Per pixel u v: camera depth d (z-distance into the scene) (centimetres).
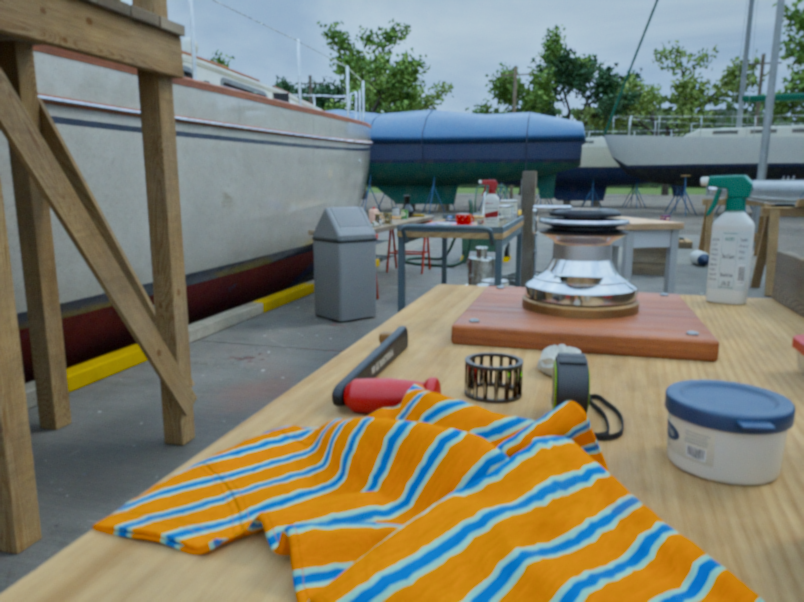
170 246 242.3
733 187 123.0
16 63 245.2
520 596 34.1
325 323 480.2
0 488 179.5
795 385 76.0
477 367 69.4
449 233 308.5
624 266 464.2
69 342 349.3
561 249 103.2
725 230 124.1
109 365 347.4
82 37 190.0
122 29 205.9
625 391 73.6
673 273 472.0
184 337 254.0
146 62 217.8
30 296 263.7
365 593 33.0
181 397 250.7
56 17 180.5
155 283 246.6
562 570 35.0
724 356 88.5
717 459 50.7
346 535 39.5
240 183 454.8
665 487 50.5
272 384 335.2
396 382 64.8
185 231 401.9
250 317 494.9
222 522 44.3
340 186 675.5
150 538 42.3
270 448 56.2
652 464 54.6
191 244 413.1
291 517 41.7
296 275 676.7
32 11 172.7
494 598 34.3
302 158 556.3
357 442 49.7
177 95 376.4
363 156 785.6
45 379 269.6
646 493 49.5
